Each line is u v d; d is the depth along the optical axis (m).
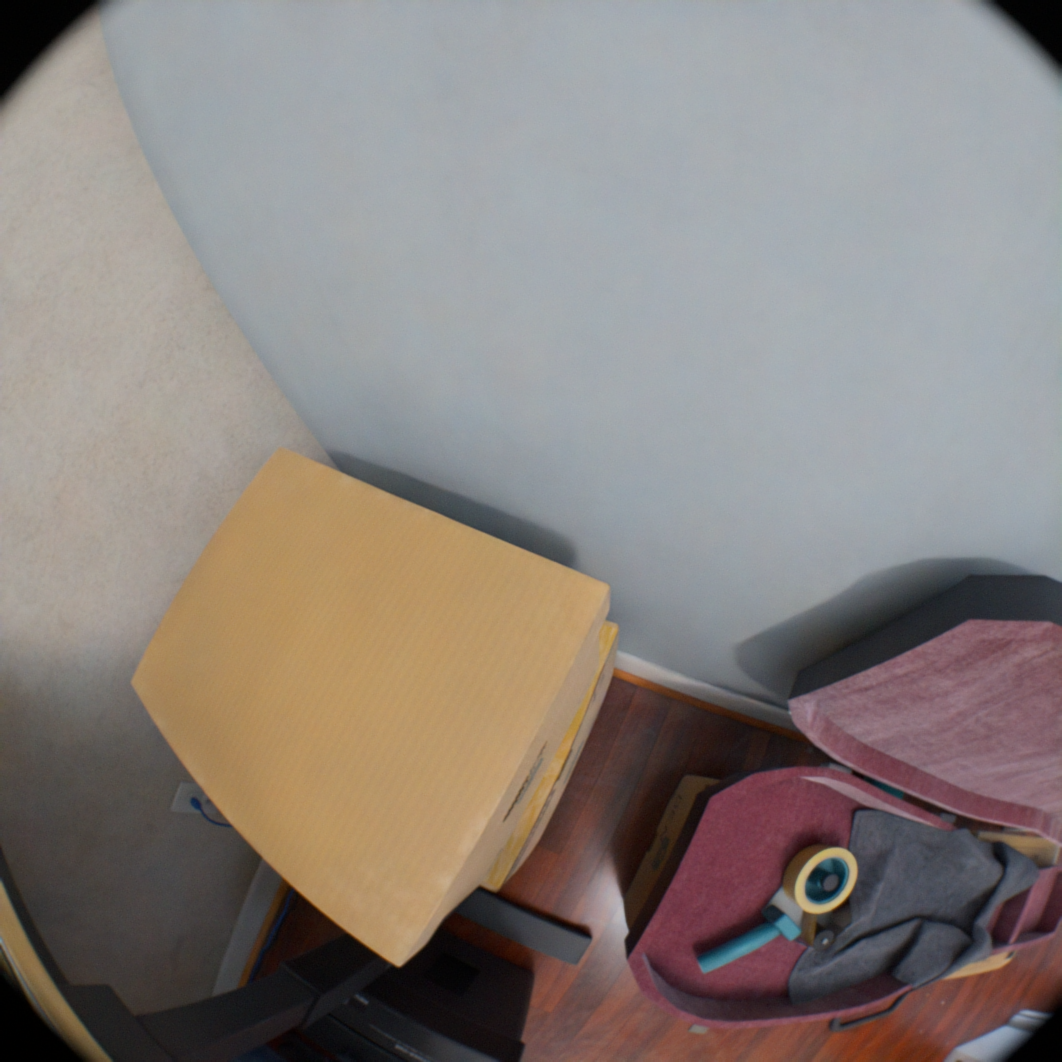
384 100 0.143
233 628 0.328
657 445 0.313
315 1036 0.276
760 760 0.797
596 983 0.584
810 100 0.084
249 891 0.619
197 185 0.216
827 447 0.235
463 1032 0.329
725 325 0.204
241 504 0.401
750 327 0.197
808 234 0.139
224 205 0.236
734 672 0.670
